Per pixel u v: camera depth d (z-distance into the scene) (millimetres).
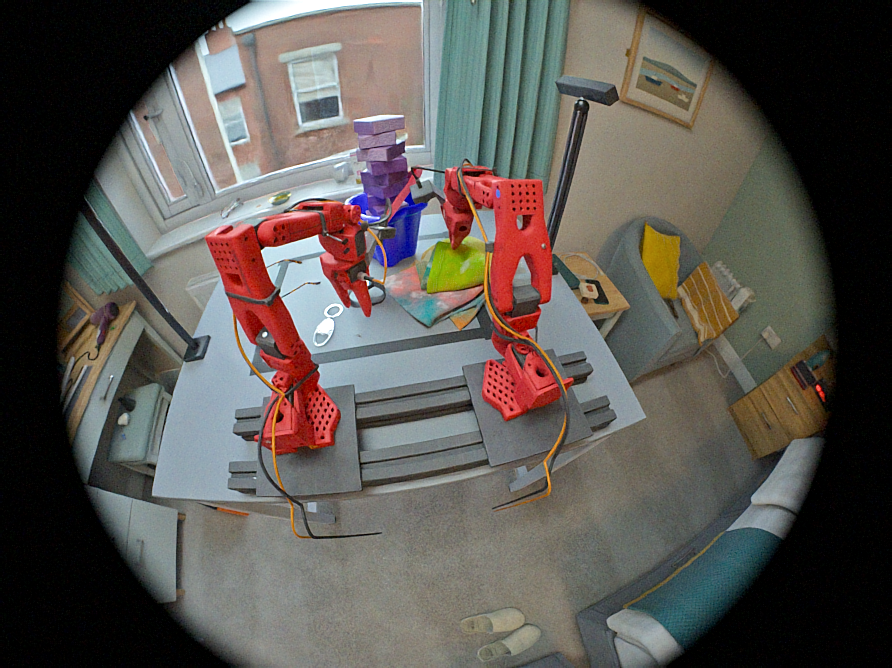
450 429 382
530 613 764
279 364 280
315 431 310
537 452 316
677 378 1451
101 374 590
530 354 315
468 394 372
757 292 1185
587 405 360
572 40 541
